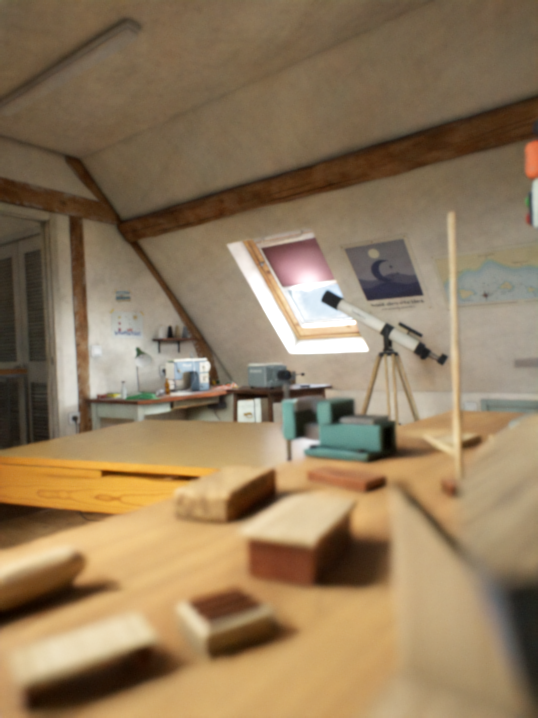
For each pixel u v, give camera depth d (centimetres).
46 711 24.7
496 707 22.1
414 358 388.2
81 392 389.1
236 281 412.7
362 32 249.9
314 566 35.9
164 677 26.8
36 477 163.0
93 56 251.8
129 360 423.6
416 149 270.2
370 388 331.5
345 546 41.7
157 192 381.4
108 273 410.0
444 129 258.4
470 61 239.9
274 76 283.4
